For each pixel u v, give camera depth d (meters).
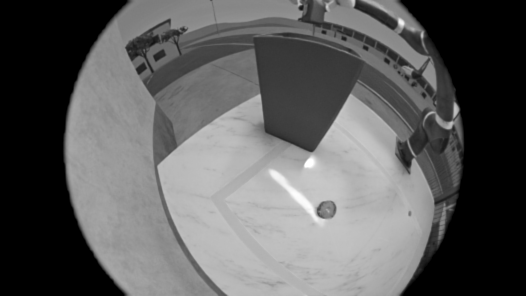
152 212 0.369
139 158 0.485
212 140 0.486
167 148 1.038
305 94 0.244
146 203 0.364
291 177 0.389
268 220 0.320
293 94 0.263
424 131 0.166
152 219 0.336
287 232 0.296
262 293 0.172
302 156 0.427
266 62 0.220
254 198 0.359
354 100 0.621
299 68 0.196
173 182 0.389
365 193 0.324
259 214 0.331
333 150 0.432
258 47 0.192
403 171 0.326
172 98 2.209
